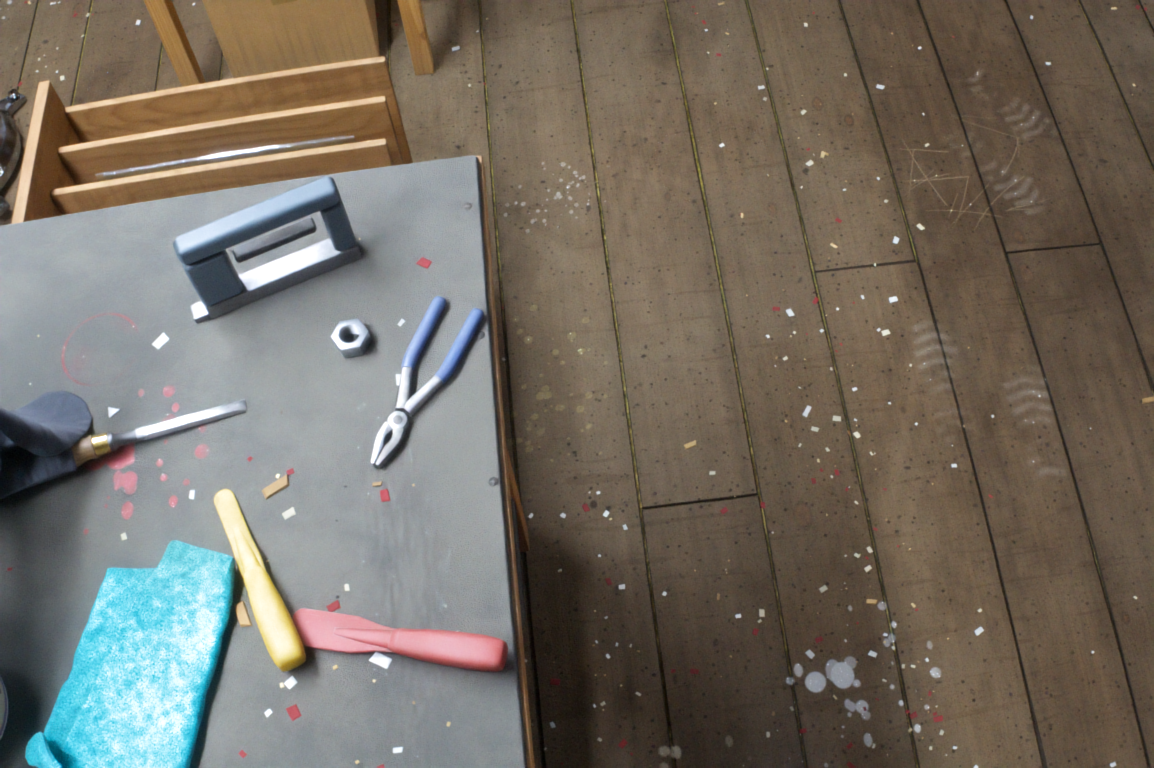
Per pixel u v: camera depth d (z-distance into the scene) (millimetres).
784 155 2324
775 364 2117
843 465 2026
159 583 1030
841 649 1885
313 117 1700
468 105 2413
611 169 2322
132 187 1661
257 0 2278
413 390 1122
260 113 1787
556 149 2350
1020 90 2380
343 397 1122
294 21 2345
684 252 2228
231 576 1029
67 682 994
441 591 1033
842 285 2183
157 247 1211
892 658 1874
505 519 1065
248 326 1162
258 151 1746
